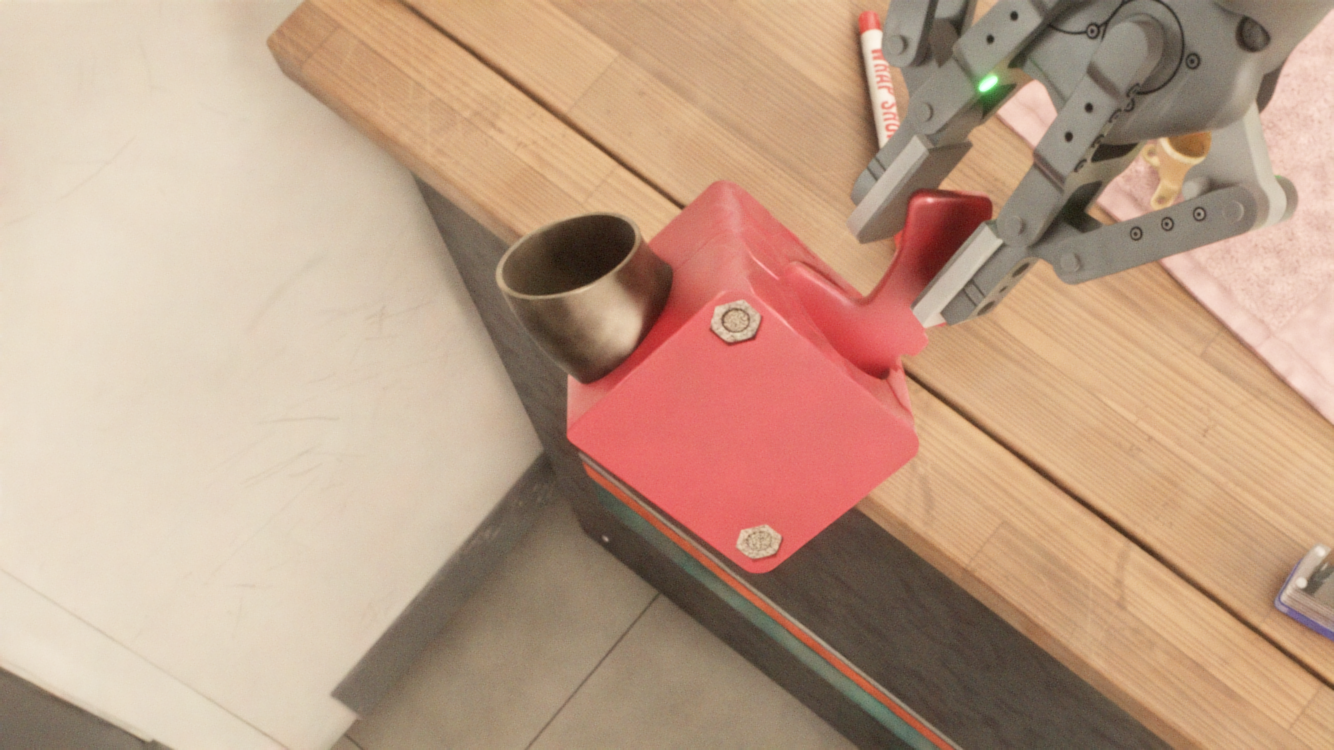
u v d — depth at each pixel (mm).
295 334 1232
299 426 1317
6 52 857
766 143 901
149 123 973
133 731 1442
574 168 900
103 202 983
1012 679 1138
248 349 1196
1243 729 827
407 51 918
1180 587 843
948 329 876
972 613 1074
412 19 922
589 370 516
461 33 920
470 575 1772
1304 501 852
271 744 1650
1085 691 1046
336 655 1642
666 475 530
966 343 874
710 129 904
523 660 1792
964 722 1338
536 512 1810
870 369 545
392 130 908
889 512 856
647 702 1779
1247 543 847
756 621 1572
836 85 908
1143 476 856
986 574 847
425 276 1329
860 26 906
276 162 1089
